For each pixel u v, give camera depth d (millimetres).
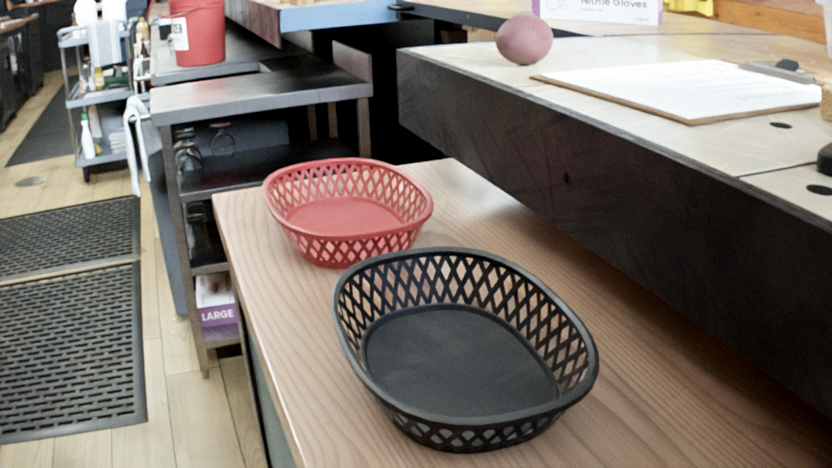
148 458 1754
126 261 2952
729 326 435
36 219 3465
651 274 512
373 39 2522
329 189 928
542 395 492
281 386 519
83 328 2387
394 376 522
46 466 1689
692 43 1026
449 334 575
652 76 725
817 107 627
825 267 349
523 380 510
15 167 4520
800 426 435
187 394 2038
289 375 533
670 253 486
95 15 4287
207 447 1808
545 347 534
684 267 473
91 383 2059
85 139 3948
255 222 829
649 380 506
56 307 2537
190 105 1844
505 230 781
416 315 606
